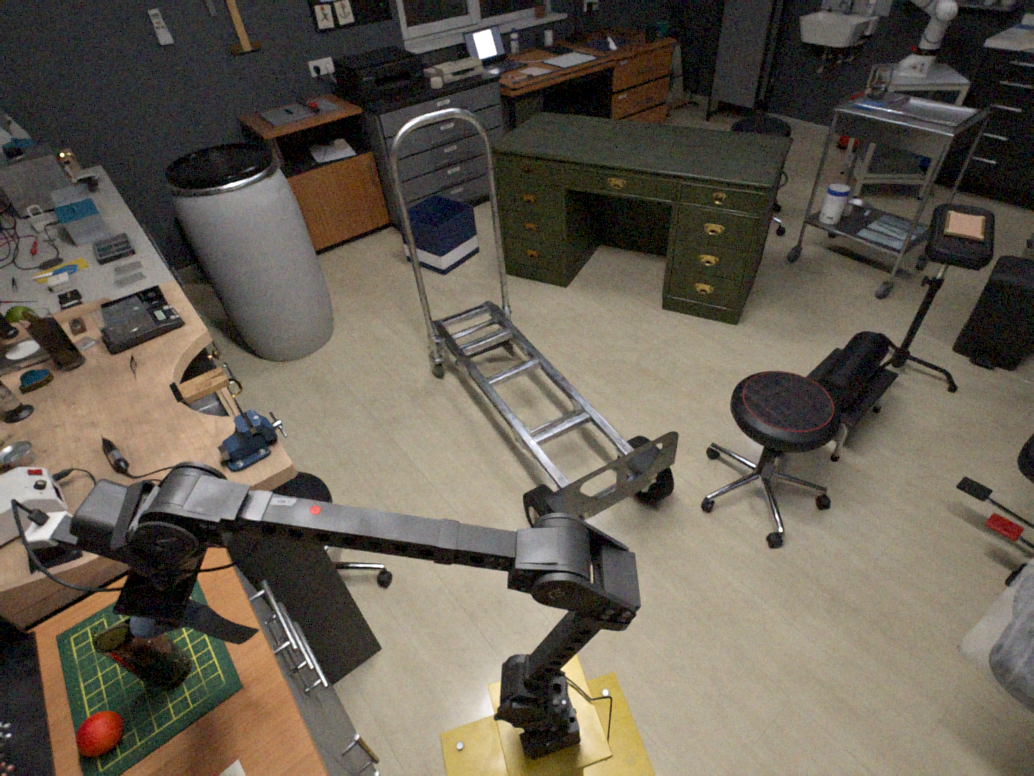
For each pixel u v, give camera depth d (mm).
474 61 3625
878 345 2246
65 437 1300
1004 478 2167
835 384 2108
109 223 2171
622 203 3380
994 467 2207
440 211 3639
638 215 3383
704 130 2911
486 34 3981
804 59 4687
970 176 3755
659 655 1761
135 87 3042
